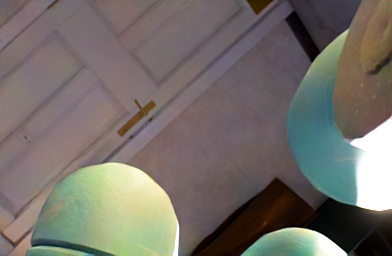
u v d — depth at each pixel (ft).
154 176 12.535
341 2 10.458
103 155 11.924
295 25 12.630
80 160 11.759
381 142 0.269
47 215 0.368
